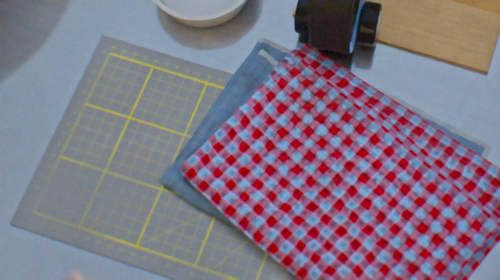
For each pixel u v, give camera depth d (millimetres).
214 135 916
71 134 938
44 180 919
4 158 932
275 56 971
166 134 937
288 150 911
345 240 873
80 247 891
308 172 901
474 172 908
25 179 923
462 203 890
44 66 973
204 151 908
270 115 926
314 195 891
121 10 999
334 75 954
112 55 974
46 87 964
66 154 930
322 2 886
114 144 933
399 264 866
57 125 946
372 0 995
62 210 906
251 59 967
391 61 969
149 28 990
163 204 907
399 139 914
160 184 915
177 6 994
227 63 971
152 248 889
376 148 910
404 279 860
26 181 922
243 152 910
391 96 951
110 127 941
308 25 913
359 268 863
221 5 994
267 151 910
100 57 973
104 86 959
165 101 952
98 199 910
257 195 892
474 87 956
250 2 1001
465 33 977
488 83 957
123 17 996
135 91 957
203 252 887
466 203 890
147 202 908
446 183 897
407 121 930
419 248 872
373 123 921
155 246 890
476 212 888
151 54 974
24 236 899
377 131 917
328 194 892
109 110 948
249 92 948
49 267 887
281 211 885
